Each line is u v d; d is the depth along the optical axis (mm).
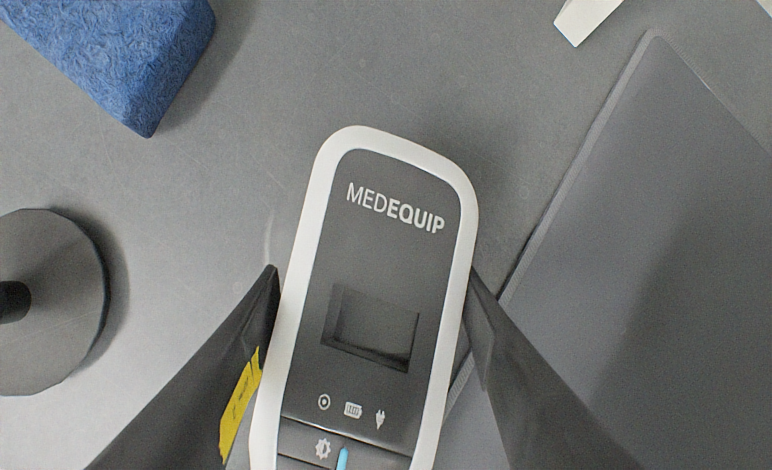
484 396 160
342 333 104
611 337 171
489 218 172
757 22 203
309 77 166
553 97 182
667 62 189
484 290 108
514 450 79
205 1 147
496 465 158
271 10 167
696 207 183
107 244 149
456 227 110
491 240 171
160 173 154
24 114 149
